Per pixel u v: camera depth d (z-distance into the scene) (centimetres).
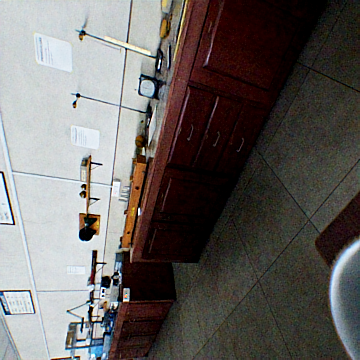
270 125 164.9
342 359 101.4
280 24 126.6
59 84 196.2
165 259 248.9
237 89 145.1
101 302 437.5
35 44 176.3
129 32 182.7
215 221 232.8
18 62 181.4
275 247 147.8
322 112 124.1
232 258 195.4
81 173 237.7
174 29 140.4
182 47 124.3
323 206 117.8
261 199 166.2
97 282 393.0
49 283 369.4
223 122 157.7
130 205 213.6
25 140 220.4
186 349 271.6
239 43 128.7
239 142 170.5
